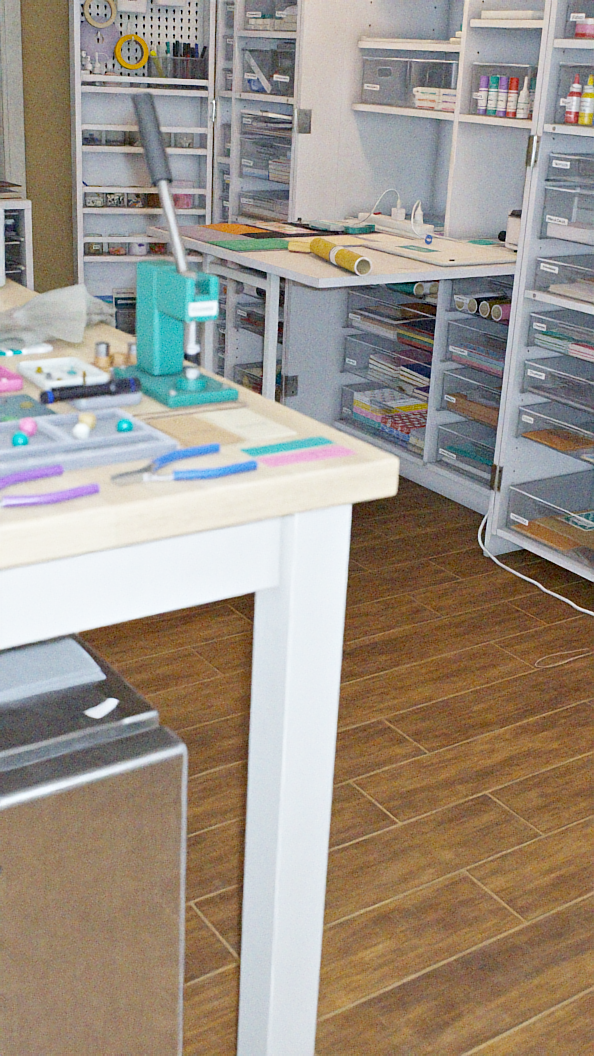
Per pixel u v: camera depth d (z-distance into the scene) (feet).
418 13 12.318
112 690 4.038
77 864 3.682
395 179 12.833
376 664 8.685
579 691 8.458
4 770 3.593
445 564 10.481
